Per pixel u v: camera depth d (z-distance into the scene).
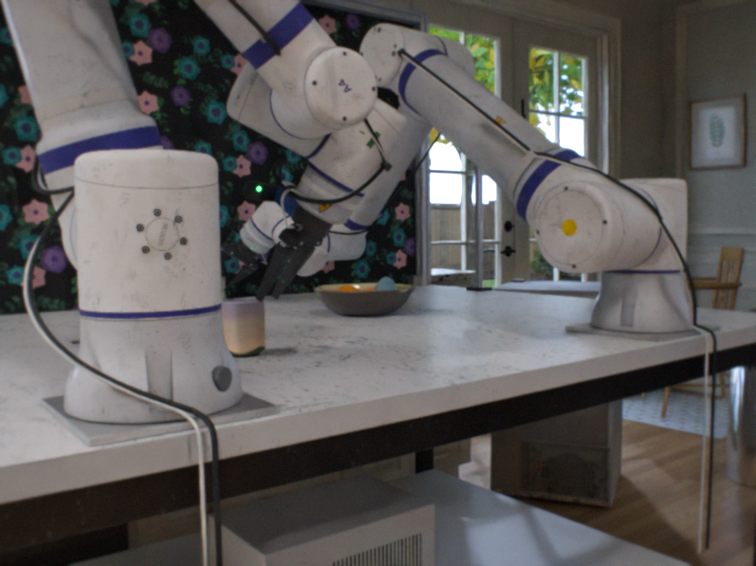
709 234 4.672
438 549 1.970
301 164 2.316
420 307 1.899
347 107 0.908
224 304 1.186
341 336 1.413
